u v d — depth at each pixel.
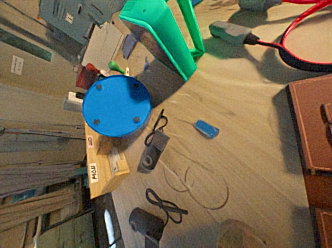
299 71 0.103
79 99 0.456
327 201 0.080
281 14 0.120
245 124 0.124
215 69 0.161
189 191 0.152
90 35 0.381
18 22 1.081
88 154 0.300
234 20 0.155
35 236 1.602
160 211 0.177
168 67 0.218
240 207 0.113
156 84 0.248
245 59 0.137
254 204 0.107
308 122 0.089
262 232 0.099
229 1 0.165
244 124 0.125
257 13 0.137
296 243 0.086
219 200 0.127
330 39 0.094
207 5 0.194
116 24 0.590
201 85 0.171
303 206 0.087
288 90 0.102
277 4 0.116
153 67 0.269
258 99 0.120
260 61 0.126
